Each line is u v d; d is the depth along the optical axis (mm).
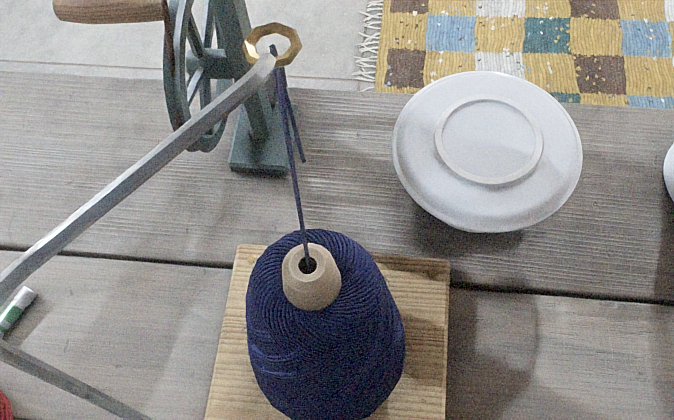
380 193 585
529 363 511
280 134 602
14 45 1716
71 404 511
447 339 509
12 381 522
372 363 386
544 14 1677
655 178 580
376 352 390
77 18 477
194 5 1754
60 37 1722
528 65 1605
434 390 489
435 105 534
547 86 1573
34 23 1749
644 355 510
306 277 332
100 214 191
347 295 353
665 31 1635
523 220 492
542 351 515
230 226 577
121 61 1676
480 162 507
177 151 193
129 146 620
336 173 596
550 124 521
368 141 611
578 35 1641
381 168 597
